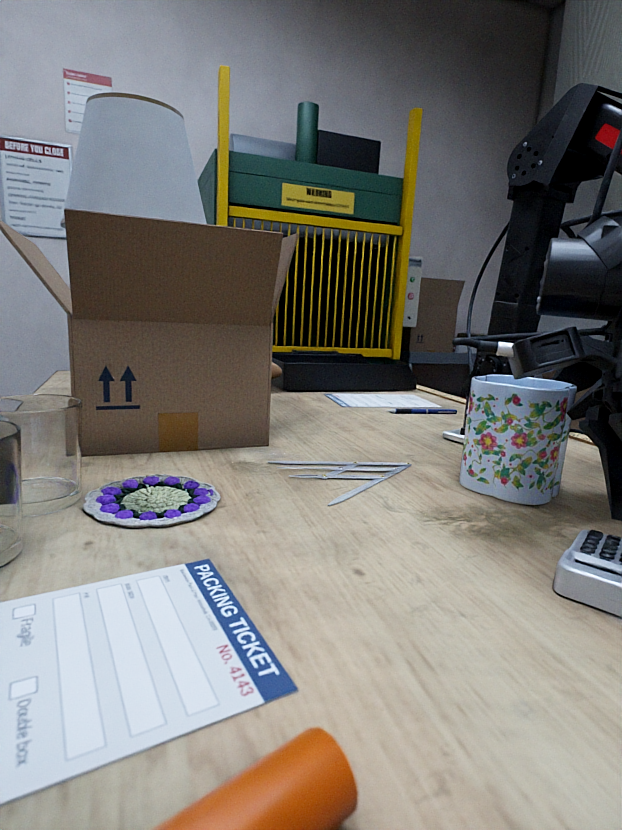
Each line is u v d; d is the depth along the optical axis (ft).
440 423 2.800
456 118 10.023
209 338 1.963
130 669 0.812
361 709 0.760
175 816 0.505
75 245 1.637
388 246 7.826
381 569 1.177
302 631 0.936
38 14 7.432
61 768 0.636
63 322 8.455
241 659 0.848
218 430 2.060
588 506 1.653
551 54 10.246
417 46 9.438
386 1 9.067
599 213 1.284
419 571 1.177
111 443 1.913
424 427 2.680
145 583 1.060
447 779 0.653
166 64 8.127
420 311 9.187
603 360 1.223
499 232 10.949
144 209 2.983
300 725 0.725
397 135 9.691
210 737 0.697
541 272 2.115
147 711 0.731
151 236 1.697
